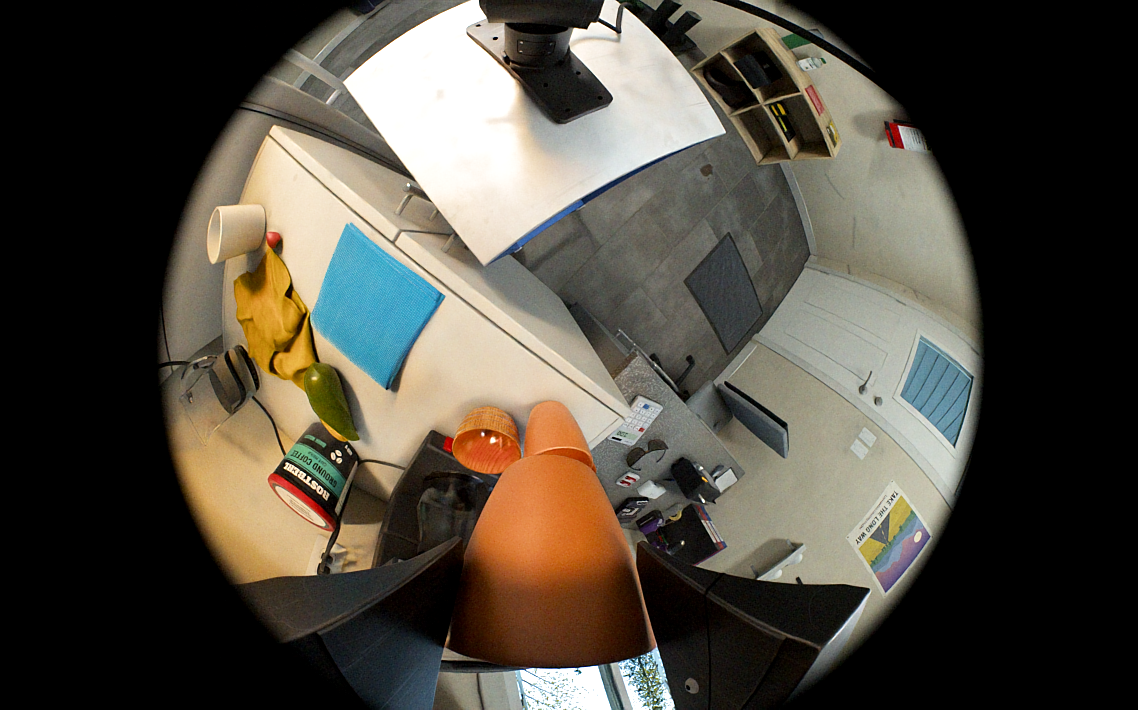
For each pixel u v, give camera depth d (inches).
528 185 7.43
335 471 9.28
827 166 23.13
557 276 44.27
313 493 6.73
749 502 37.50
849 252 34.82
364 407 10.88
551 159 7.09
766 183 40.18
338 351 9.13
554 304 28.17
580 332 25.79
